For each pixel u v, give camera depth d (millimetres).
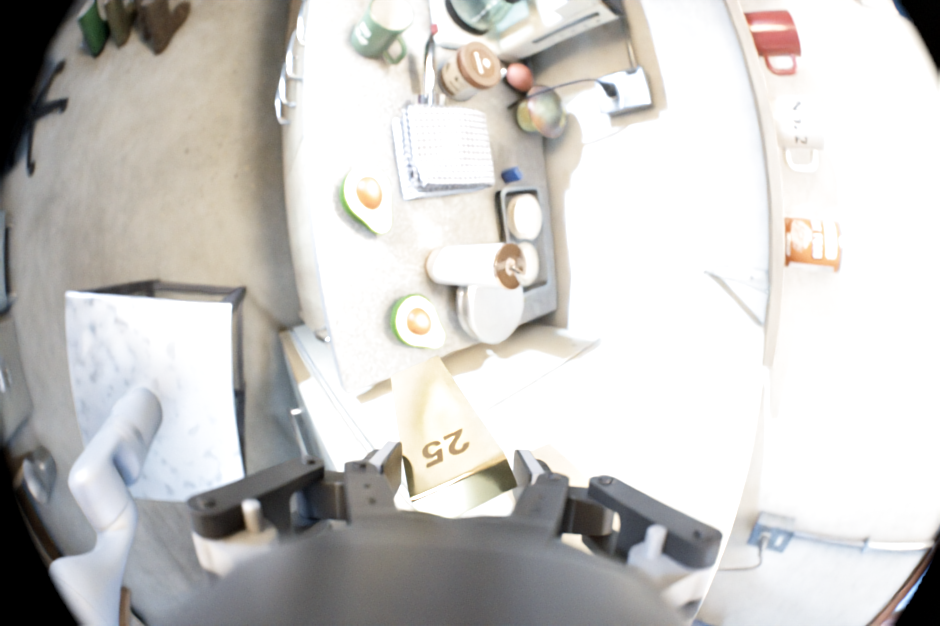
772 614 369
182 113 702
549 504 73
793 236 299
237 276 1002
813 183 325
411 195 518
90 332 235
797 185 354
